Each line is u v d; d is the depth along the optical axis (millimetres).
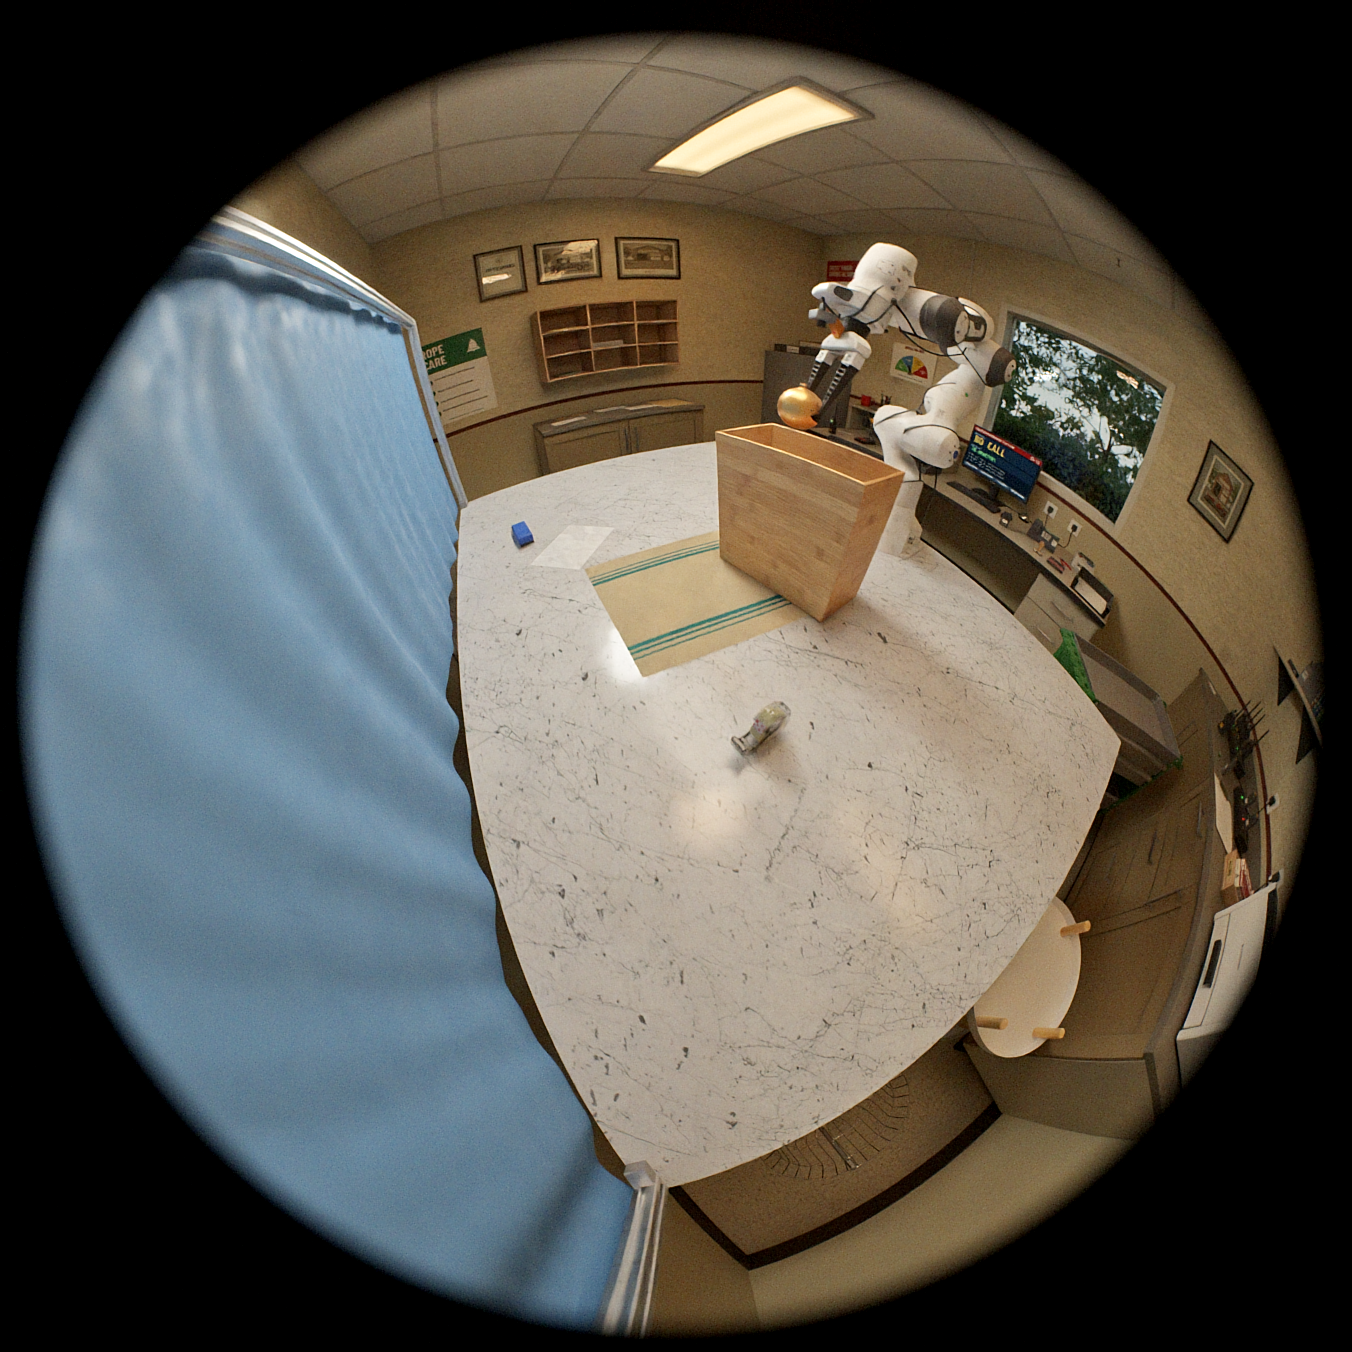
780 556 676
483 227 799
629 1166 170
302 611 231
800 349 1948
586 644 680
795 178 561
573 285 1381
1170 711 749
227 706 120
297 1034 62
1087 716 503
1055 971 399
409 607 526
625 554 866
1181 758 428
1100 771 418
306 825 160
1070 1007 328
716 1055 281
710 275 1570
